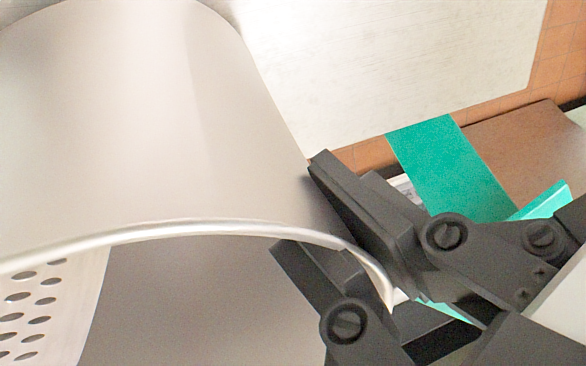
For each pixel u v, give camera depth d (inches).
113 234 2.31
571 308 3.17
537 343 2.94
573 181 66.68
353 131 10.06
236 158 3.67
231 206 3.15
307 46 8.01
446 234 4.08
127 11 4.60
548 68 75.52
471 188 24.41
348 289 3.61
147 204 2.68
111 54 3.84
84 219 2.38
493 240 3.96
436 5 9.22
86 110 3.14
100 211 2.47
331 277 3.57
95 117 3.11
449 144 26.12
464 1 9.58
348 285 3.59
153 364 5.21
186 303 6.03
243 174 3.57
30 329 3.78
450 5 9.43
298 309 6.20
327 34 8.12
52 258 2.12
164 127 3.37
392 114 10.46
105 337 5.03
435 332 63.90
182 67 4.24
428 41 9.71
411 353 60.89
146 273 5.96
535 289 3.60
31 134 2.83
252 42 7.26
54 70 3.48
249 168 3.70
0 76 3.43
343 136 9.97
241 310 6.25
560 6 67.33
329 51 8.38
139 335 5.33
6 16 4.70
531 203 20.81
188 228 2.65
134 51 4.02
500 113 75.81
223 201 3.13
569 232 4.37
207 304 6.16
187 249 6.59
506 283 3.64
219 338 5.90
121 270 5.72
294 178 4.24
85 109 3.15
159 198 2.77
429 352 61.62
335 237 3.76
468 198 24.14
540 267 3.73
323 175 4.48
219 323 6.04
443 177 25.09
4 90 3.25
